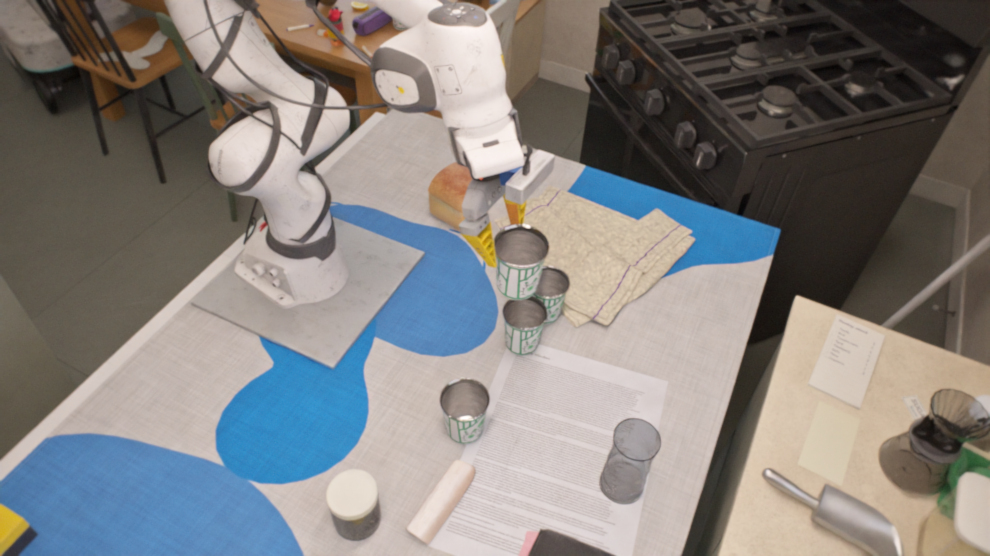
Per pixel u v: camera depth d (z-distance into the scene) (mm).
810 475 1113
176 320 1337
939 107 1883
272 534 1066
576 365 1306
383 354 1304
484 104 862
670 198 1644
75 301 2467
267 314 1344
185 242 2688
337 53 2244
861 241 2231
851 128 1797
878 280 2709
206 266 2608
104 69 2662
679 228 1562
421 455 1167
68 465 1126
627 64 2084
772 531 1047
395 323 1356
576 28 3335
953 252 2817
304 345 1298
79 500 1087
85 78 2782
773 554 1024
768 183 1823
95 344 2345
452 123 882
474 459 1166
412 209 1580
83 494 1094
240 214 2807
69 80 3306
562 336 1351
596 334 1358
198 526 1068
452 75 838
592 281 1436
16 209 2773
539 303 1287
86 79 2786
